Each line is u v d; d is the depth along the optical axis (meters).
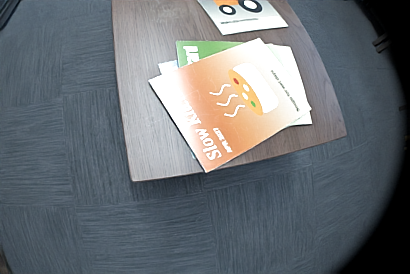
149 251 0.701
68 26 0.946
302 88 0.399
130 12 0.451
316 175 0.773
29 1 1.017
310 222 0.718
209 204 0.751
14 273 0.626
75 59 0.894
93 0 0.993
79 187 0.761
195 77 0.394
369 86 0.898
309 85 0.411
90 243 0.703
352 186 0.751
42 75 0.876
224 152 0.361
